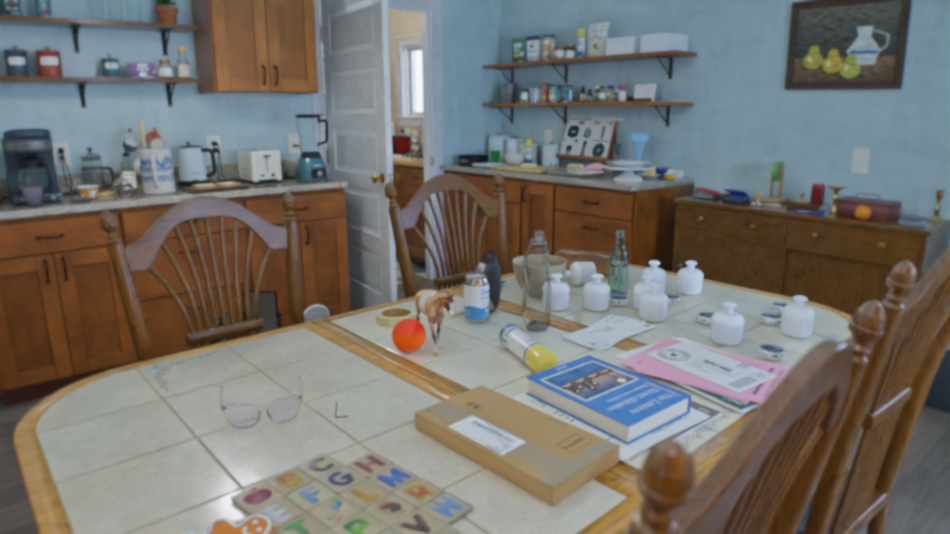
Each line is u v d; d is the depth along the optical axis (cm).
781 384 52.0
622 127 414.4
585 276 194.6
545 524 82.7
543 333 155.4
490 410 108.6
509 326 144.0
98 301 286.7
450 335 154.1
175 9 323.1
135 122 334.1
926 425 258.6
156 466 95.6
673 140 386.3
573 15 430.3
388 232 353.7
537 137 476.1
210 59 328.3
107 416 111.4
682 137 381.1
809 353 54.5
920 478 220.1
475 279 159.3
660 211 361.4
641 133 383.5
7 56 280.4
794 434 61.8
